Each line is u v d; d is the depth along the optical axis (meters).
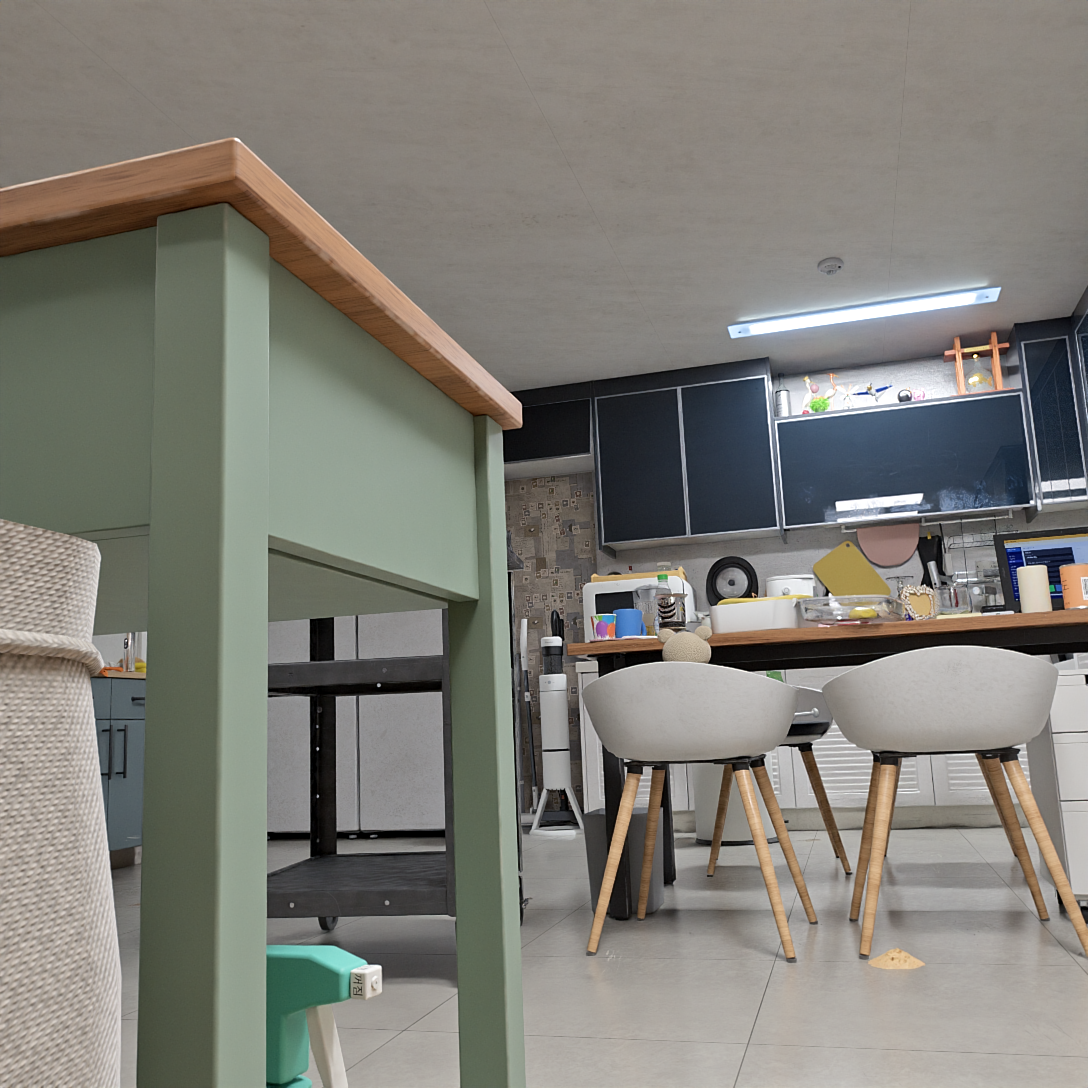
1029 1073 1.481
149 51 2.808
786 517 5.226
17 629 0.300
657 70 2.984
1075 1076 1.461
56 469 0.435
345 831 5.296
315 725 2.880
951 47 2.938
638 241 4.036
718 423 5.398
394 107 3.106
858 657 3.302
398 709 5.281
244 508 0.415
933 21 2.824
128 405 0.430
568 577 5.853
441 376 0.643
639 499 5.453
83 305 0.445
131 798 4.009
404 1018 1.909
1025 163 3.582
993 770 2.530
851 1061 1.565
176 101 3.032
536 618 5.868
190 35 2.752
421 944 2.573
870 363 5.554
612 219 3.851
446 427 0.671
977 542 5.118
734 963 2.229
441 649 5.266
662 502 5.416
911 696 2.253
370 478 0.554
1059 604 2.844
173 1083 0.369
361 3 2.660
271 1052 0.553
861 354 5.409
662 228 3.938
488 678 0.692
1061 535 2.950
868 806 2.604
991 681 2.214
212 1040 0.368
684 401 5.468
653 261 4.216
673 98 3.122
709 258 4.211
